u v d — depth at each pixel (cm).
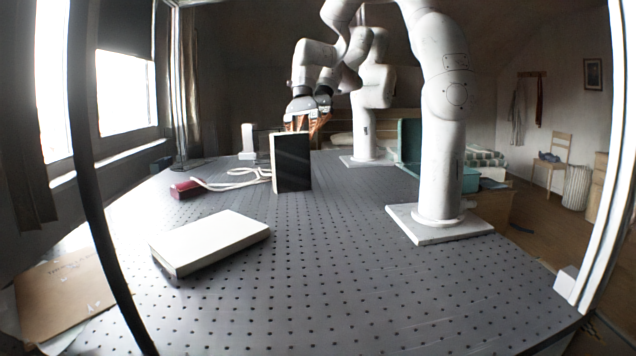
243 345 29.5
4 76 39.9
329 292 39.8
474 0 251.3
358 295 38.6
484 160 232.5
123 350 25.6
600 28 171.3
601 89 192.7
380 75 109.5
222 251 48.5
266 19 291.2
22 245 55.1
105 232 18.6
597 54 187.2
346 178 99.3
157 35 172.4
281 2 267.8
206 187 87.0
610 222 22.0
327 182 95.2
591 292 23.3
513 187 326.1
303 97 85.7
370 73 112.2
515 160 382.0
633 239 146.1
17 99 47.4
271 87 388.7
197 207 75.9
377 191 83.9
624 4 14.7
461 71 41.3
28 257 56.9
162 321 32.2
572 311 25.5
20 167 48.4
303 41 77.1
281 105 396.6
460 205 57.2
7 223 49.7
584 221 202.1
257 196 83.8
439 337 28.6
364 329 31.8
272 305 37.2
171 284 40.9
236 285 41.7
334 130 406.2
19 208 49.6
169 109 188.6
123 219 67.0
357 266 46.2
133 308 20.8
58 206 75.9
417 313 33.5
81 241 52.8
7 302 26.6
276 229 61.6
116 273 19.4
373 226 61.0
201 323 32.8
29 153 53.6
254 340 30.5
